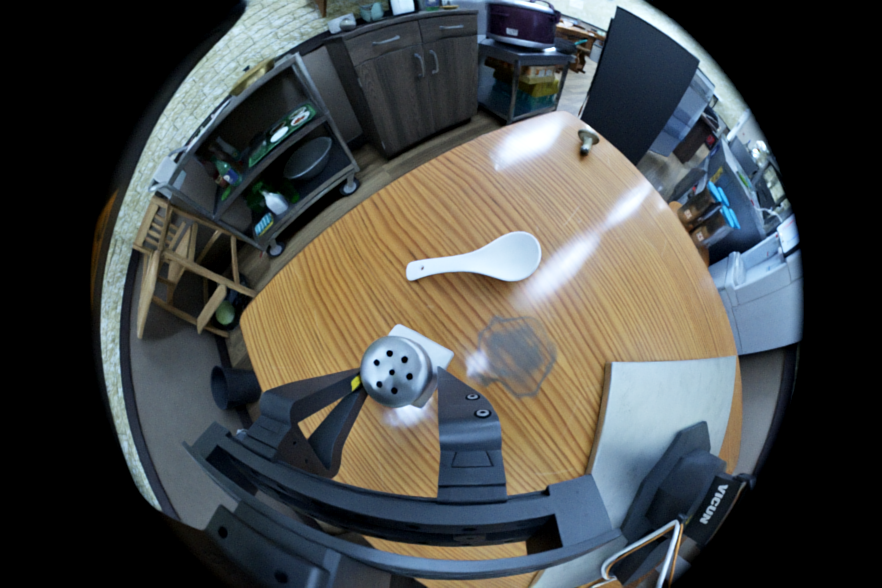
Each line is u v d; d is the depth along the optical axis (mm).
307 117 648
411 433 191
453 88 871
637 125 713
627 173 239
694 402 144
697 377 151
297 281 237
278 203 872
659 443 143
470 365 202
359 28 355
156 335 434
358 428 195
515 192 239
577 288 209
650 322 191
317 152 975
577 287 209
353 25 334
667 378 161
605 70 534
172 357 517
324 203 1161
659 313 192
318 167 894
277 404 64
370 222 245
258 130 673
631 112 668
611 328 196
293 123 638
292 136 603
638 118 664
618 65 440
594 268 212
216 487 362
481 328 208
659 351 182
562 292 209
